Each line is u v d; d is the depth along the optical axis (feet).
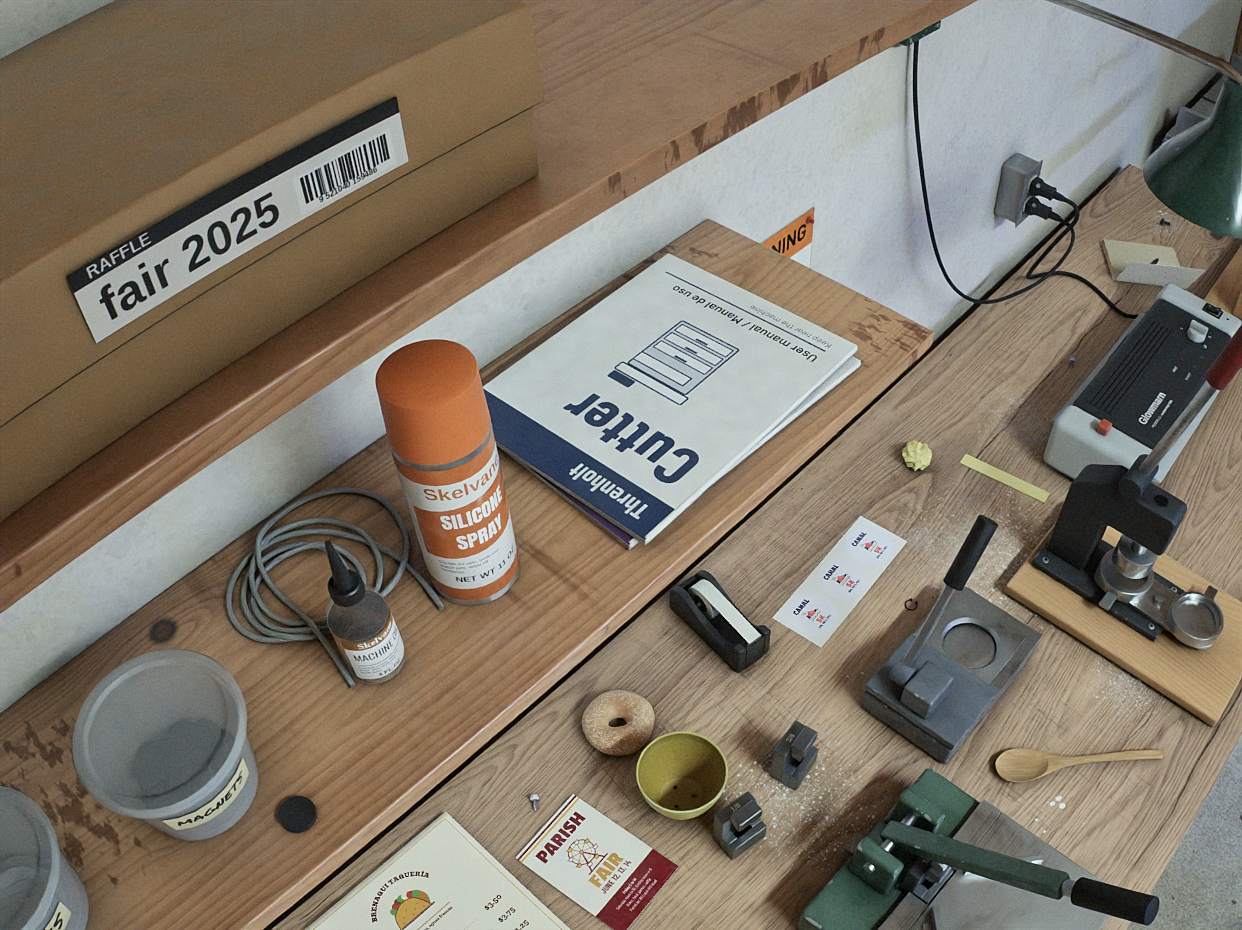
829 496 4.870
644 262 3.321
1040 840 3.431
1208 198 3.064
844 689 4.176
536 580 2.501
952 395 5.281
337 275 1.439
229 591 2.499
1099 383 4.836
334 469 2.788
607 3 2.110
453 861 3.733
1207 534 4.574
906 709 3.883
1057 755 3.848
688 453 2.696
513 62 1.463
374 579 2.525
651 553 2.539
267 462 2.593
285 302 1.392
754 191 3.603
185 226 1.194
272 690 2.320
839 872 3.453
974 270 5.607
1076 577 4.334
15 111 1.359
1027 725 3.997
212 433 1.310
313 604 2.481
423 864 3.726
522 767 4.017
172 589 2.527
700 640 4.377
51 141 1.272
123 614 2.462
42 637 2.294
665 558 2.527
